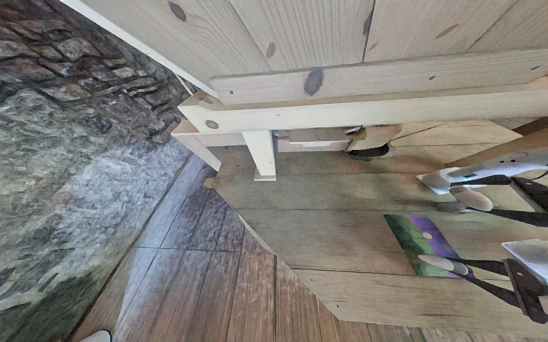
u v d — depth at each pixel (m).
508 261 0.280
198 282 0.812
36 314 0.614
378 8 0.144
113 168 0.912
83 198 0.767
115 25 0.157
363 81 0.224
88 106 0.803
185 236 1.008
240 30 0.163
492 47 0.189
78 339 0.697
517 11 0.148
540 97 0.220
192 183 1.365
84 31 0.801
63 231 0.708
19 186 0.584
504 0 0.138
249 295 0.754
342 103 0.239
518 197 0.472
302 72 0.211
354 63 0.214
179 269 0.867
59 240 0.688
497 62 0.194
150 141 1.197
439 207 0.441
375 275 0.365
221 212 1.116
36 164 0.629
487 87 0.230
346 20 0.154
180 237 1.007
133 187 1.038
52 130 0.672
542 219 0.238
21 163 0.594
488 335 0.596
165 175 1.325
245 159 0.737
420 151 0.664
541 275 0.335
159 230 1.057
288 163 0.687
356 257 0.396
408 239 0.415
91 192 0.801
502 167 0.361
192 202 1.210
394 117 0.268
